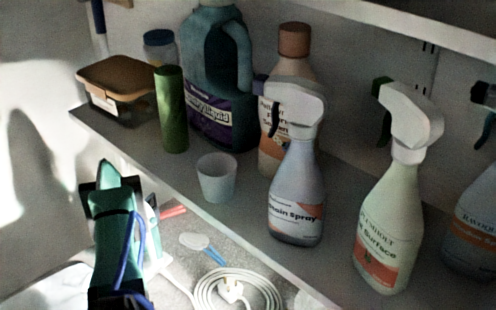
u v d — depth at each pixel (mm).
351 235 646
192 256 1151
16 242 1414
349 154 793
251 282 1075
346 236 645
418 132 437
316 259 612
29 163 1341
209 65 747
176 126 781
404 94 447
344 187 732
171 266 1125
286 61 629
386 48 652
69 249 1585
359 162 784
